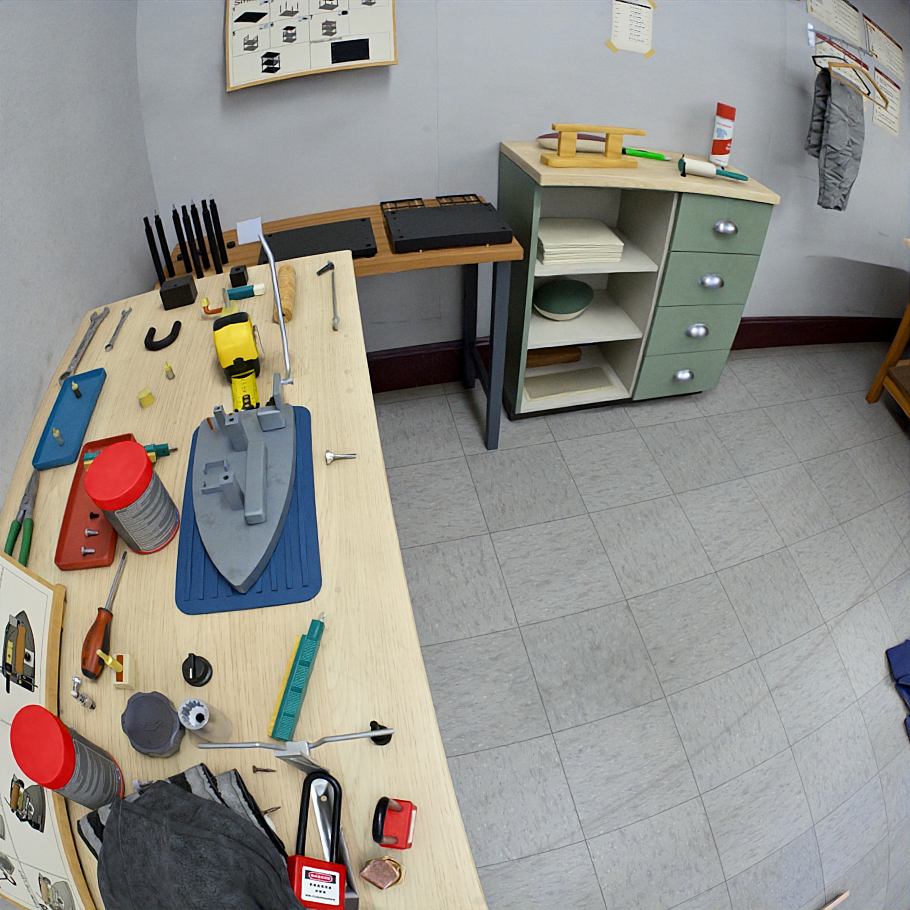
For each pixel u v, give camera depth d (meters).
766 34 1.045
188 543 0.486
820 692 1.121
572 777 1.053
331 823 0.317
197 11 0.799
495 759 1.093
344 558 0.488
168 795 0.283
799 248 1.814
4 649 0.315
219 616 0.440
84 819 0.244
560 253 1.390
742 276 1.476
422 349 1.845
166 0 0.720
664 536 1.518
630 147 1.400
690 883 0.802
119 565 0.452
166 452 0.568
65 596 0.434
